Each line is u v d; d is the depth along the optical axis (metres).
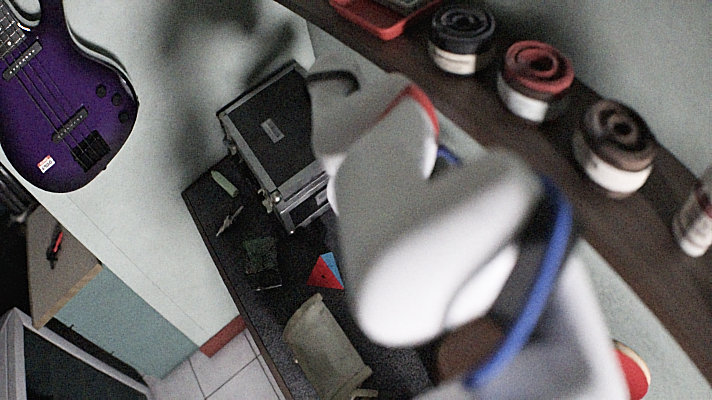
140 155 0.989
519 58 0.373
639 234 0.302
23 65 0.560
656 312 0.280
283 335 0.712
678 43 0.258
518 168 0.207
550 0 0.377
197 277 1.418
